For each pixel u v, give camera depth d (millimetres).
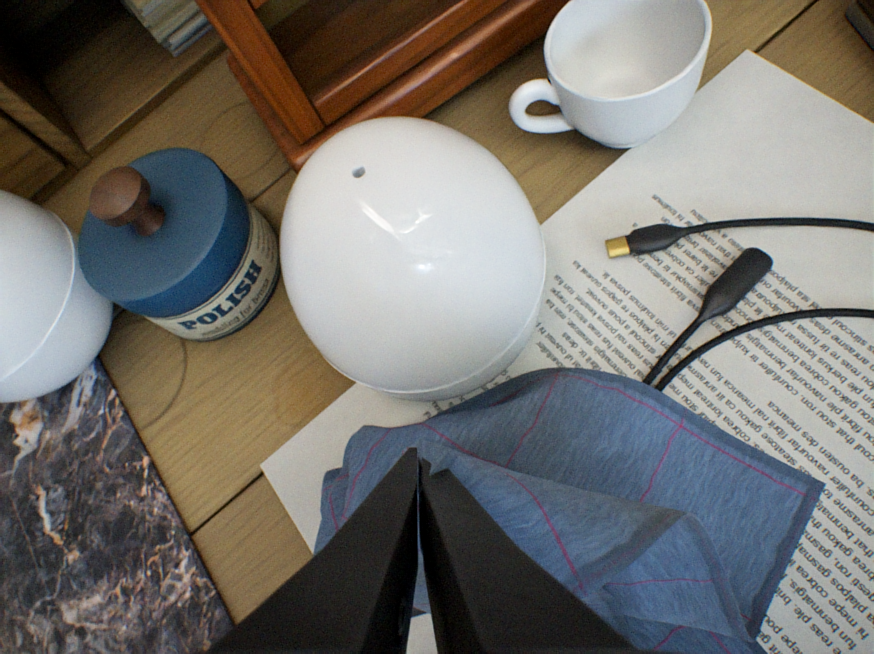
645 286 268
